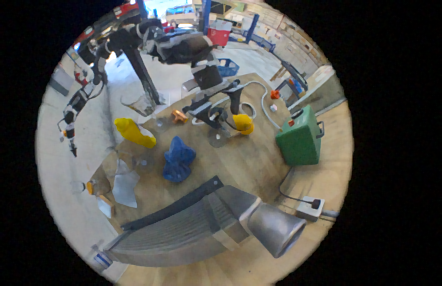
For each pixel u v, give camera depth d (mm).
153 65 1565
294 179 295
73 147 138
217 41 1447
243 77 429
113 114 1318
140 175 326
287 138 269
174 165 287
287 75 1865
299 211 114
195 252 91
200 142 352
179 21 1531
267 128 368
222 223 118
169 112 373
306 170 239
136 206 298
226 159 341
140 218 282
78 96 120
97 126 859
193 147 348
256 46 2329
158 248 101
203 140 353
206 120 196
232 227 103
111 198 297
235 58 1682
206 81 145
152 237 152
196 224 153
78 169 343
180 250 92
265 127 369
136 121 1282
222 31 1059
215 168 335
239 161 340
